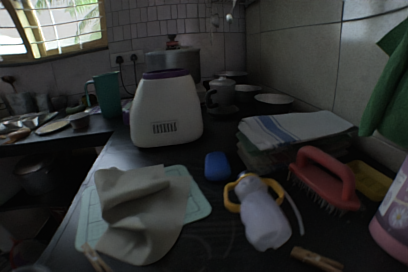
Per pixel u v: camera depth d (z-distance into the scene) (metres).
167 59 0.742
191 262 0.225
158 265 0.219
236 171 0.418
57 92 1.077
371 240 0.217
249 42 1.146
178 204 0.326
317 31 0.548
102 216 0.273
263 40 0.957
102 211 0.274
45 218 1.048
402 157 0.332
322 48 0.546
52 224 1.095
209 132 0.618
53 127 0.729
